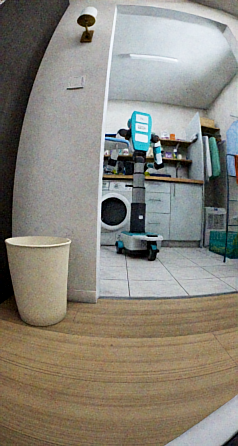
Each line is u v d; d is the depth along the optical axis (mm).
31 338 441
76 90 719
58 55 709
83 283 747
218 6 626
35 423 158
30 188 735
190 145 2635
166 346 451
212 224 2322
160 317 631
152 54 1627
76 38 703
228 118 2114
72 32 700
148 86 2351
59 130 726
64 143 728
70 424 177
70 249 743
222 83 1926
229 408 58
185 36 1217
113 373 343
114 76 2141
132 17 1032
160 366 365
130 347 453
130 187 2275
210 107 2610
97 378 321
